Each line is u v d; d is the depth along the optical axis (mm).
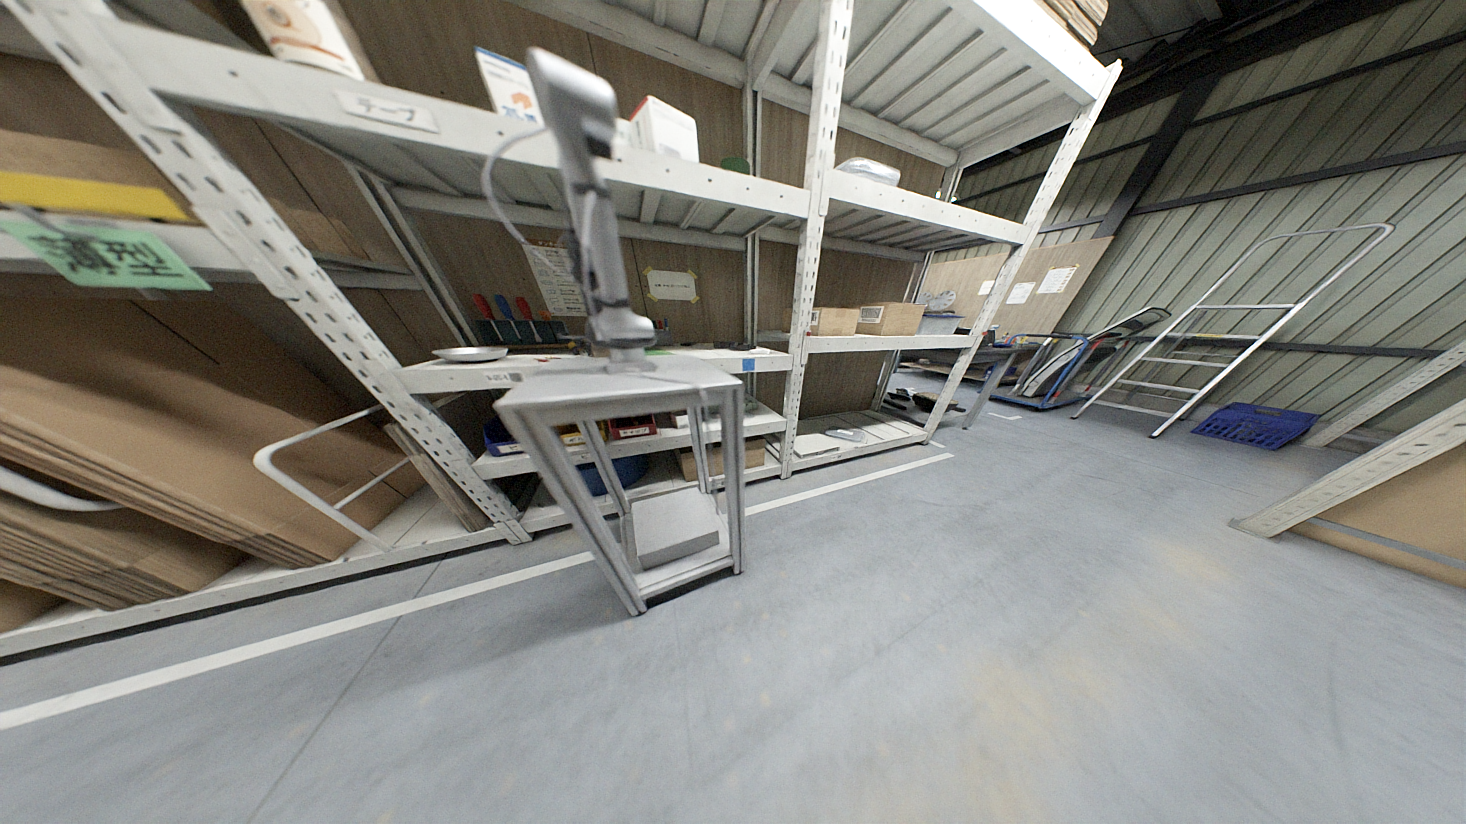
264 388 777
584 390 414
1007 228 1103
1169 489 1450
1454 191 1625
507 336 1019
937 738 565
